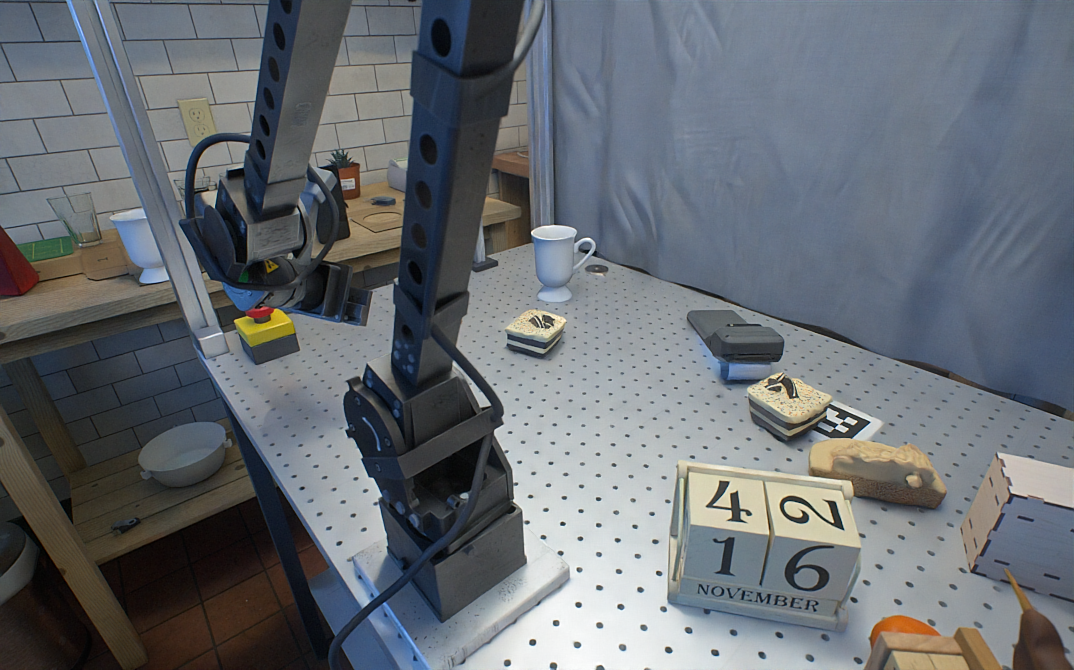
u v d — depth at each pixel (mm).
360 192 1667
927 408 710
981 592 477
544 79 1150
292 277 608
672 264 1079
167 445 1468
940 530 537
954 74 661
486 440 441
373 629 469
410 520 423
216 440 1502
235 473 1442
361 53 1646
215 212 486
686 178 997
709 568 452
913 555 512
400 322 378
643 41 979
